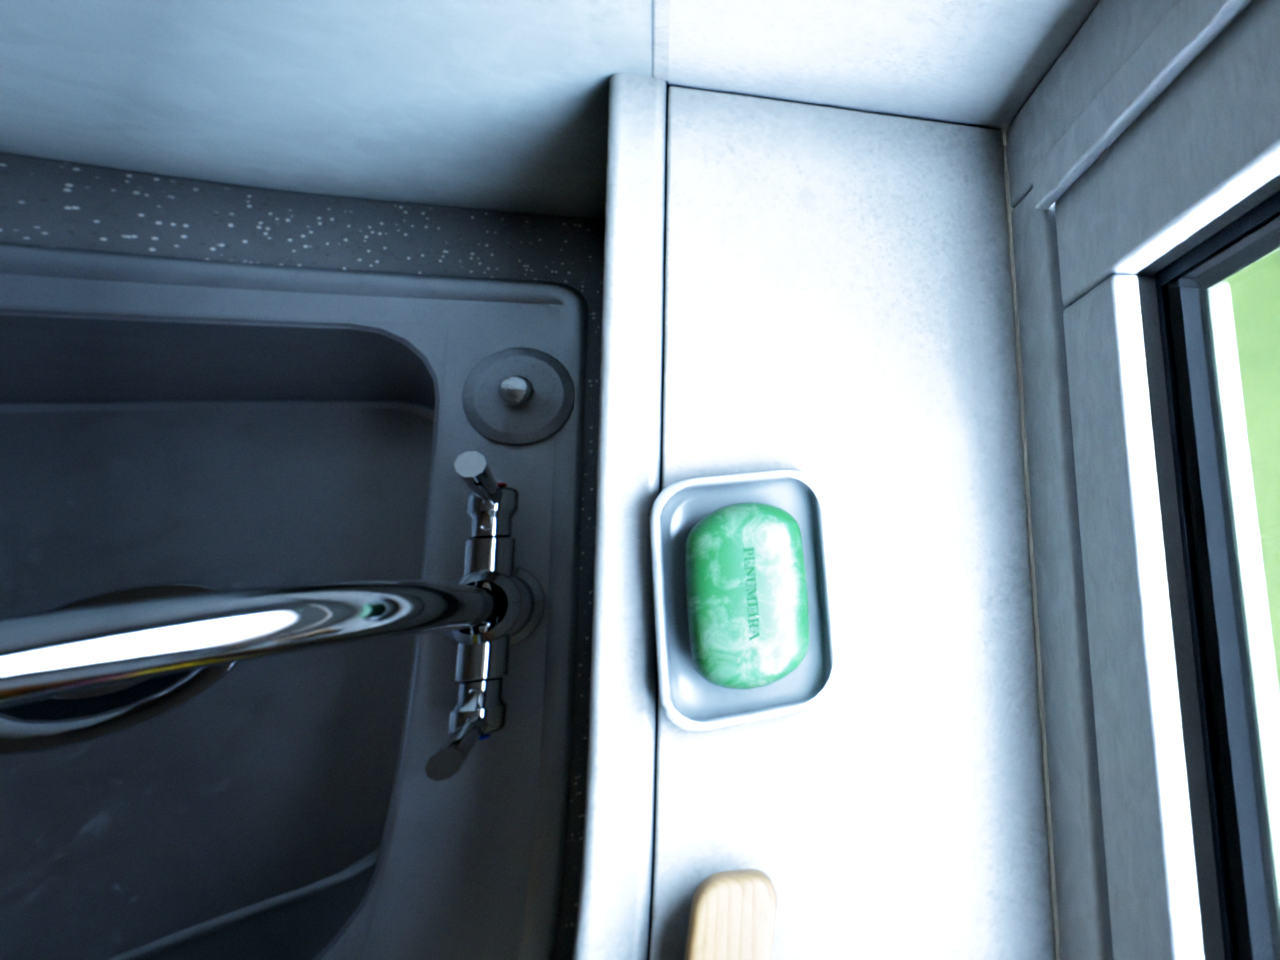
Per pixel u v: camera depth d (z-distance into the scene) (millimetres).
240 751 697
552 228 677
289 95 518
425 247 643
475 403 625
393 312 625
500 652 555
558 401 644
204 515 715
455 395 628
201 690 696
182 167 596
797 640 449
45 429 706
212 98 523
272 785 698
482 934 574
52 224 587
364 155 580
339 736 713
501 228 664
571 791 605
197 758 691
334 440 749
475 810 583
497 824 586
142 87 518
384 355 664
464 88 513
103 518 702
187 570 707
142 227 596
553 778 600
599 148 589
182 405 725
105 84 519
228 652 316
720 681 431
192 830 686
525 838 589
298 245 617
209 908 683
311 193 628
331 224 626
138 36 479
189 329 601
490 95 521
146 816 682
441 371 628
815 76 524
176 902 680
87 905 672
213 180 611
